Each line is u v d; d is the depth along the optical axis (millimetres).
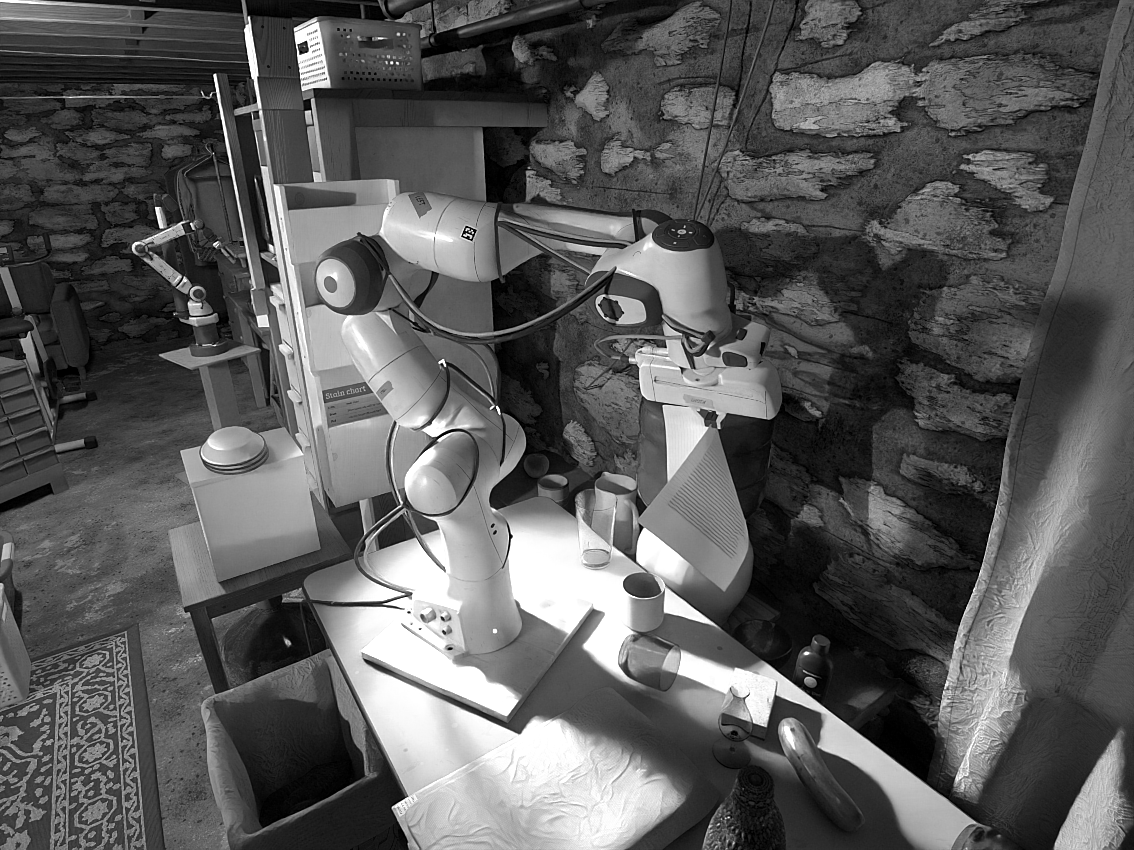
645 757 899
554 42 1759
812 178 1195
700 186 1369
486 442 1023
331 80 1556
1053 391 889
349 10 2630
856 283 1182
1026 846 1028
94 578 2562
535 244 836
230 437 1388
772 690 1018
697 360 833
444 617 1103
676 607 1249
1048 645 885
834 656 1369
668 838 808
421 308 1885
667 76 1447
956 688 1112
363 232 1527
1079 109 853
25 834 1586
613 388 1876
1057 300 847
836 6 1080
